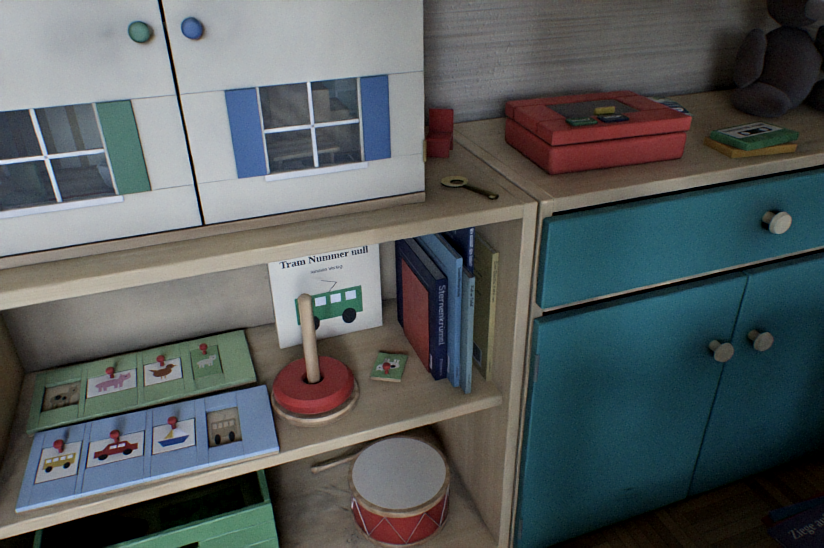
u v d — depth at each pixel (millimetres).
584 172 833
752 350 1004
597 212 772
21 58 553
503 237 817
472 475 1104
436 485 1044
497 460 980
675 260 850
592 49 1074
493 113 1065
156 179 639
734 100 1052
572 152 810
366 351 1007
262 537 875
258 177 674
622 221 786
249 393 907
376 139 697
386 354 987
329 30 630
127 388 920
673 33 1115
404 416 877
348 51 646
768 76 1028
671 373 960
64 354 980
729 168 838
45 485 766
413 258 931
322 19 623
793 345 1037
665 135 840
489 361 922
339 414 866
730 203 836
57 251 638
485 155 895
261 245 665
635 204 791
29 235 622
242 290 1034
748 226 869
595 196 779
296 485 1162
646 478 1068
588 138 807
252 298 1047
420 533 1038
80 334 974
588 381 902
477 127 1009
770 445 1159
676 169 837
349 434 849
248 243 670
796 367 1070
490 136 968
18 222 613
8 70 554
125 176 624
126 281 625
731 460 1136
